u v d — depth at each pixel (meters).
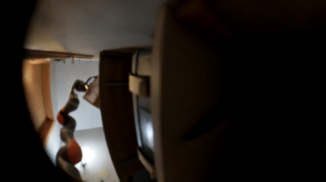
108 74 0.447
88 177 0.422
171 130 0.104
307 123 0.080
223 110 0.212
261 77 0.330
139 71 0.194
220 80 0.210
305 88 0.108
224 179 0.351
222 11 0.116
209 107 0.173
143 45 0.320
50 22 0.085
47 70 0.650
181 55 0.118
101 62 0.419
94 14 0.107
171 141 0.103
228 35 0.153
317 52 0.185
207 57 0.166
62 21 0.098
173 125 0.107
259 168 0.181
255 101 0.335
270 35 0.171
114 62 0.472
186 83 0.125
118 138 0.448
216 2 0.099
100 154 0.822
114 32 0.188
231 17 0.128
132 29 0.179
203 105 0.157
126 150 0.469
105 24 0.145
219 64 0.205
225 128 0.255
